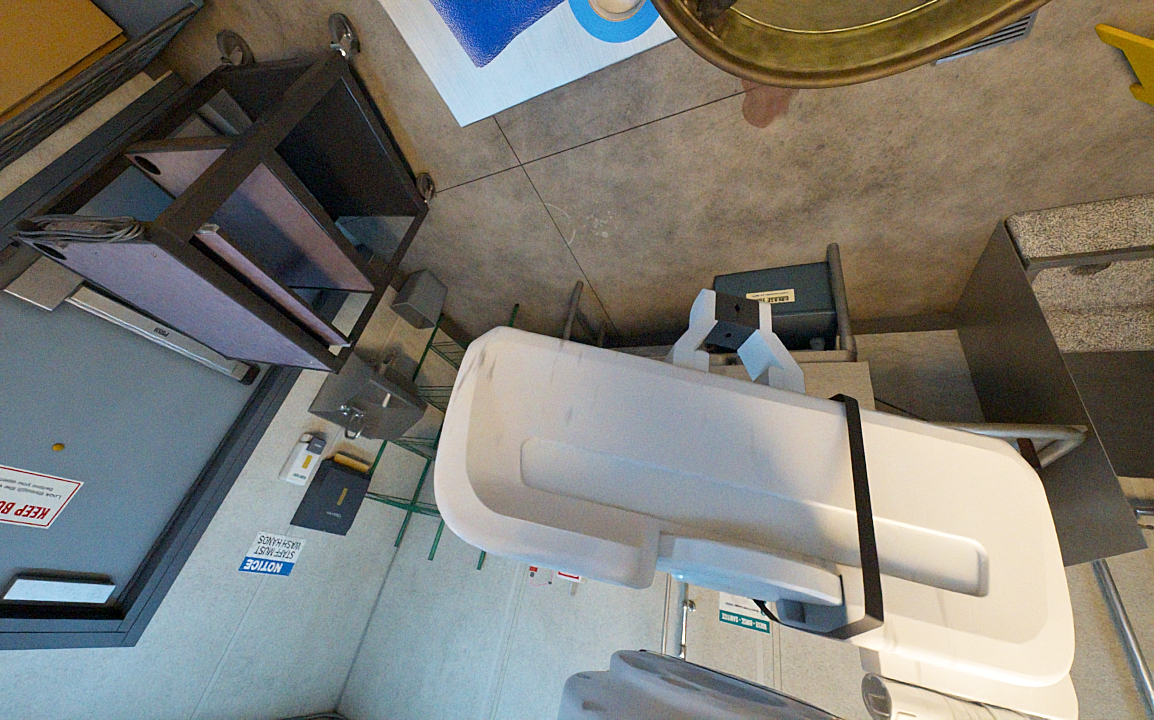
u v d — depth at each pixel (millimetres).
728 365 1658
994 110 1219
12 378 1392
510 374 134
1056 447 1129
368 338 2507
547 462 124
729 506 121
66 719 1403
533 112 1535
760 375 157
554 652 1913
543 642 1956
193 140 1171
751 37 270
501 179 1840
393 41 1423
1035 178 1355
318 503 2082
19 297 1379
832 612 122
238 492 1874
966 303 1788
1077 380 1613
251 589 1905
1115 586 1252
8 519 1373
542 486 120
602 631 1872
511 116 1568
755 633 1633
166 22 1242
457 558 2402
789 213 1670
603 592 1958
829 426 133
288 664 2032
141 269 1074
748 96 1330
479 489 110
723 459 126
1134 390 1527
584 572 101
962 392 1760
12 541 1379
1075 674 1253
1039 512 124
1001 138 1277
